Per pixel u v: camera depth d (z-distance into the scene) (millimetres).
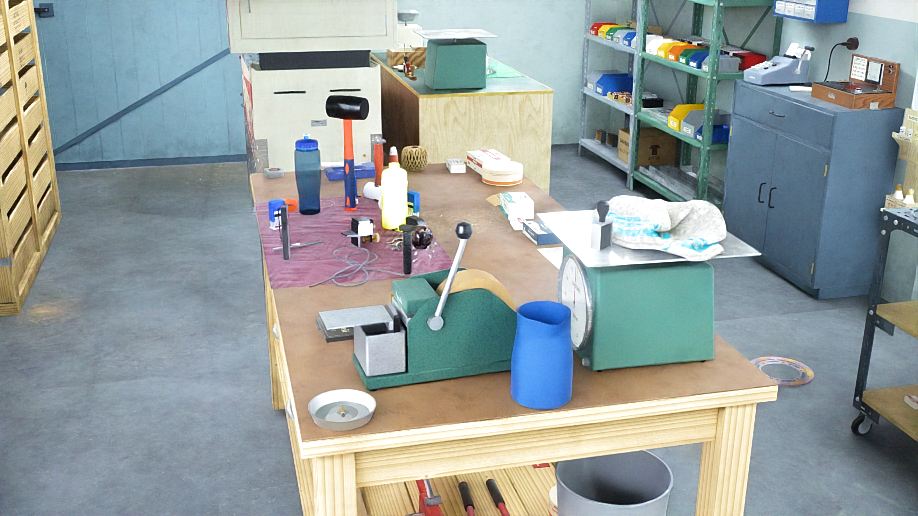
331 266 2432
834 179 4313
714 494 1932
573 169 6746
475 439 1775
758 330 4178
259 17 4115
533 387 1731
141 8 6363
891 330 3126
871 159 4327
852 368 3837
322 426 1676
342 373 1877
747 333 4148
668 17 6430
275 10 4122
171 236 5311
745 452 1913
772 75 4799
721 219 1844
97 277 4716
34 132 5415
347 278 2354
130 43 6416
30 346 3972
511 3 7025
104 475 3076
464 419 1711
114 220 5574
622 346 1871
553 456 1829
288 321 2111
